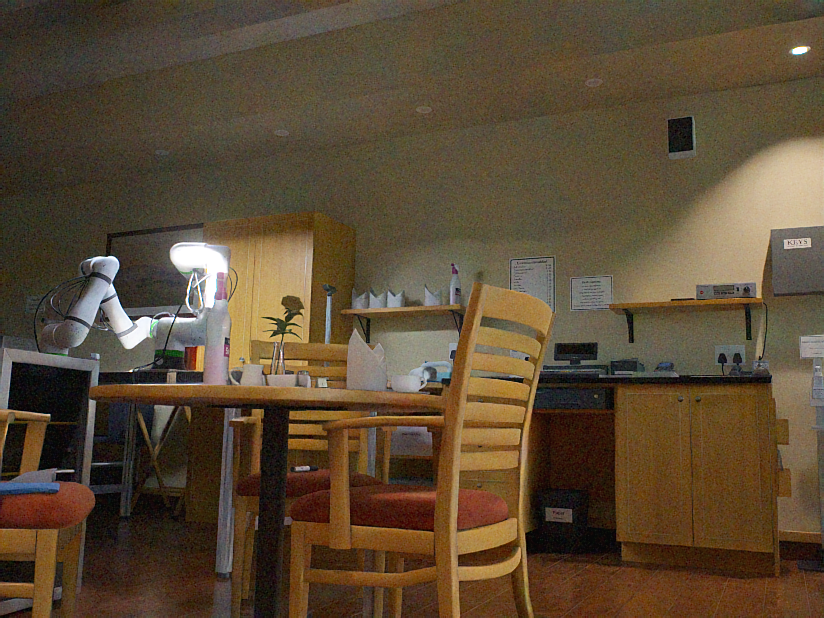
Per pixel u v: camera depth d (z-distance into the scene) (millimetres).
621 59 4254
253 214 5922
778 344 4271
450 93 4745
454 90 4701
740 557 3744
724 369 4368
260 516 2165
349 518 1781
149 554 3787
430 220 5284
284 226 5106
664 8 4092
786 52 4121
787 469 3942
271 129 5393
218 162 6100
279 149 5781
